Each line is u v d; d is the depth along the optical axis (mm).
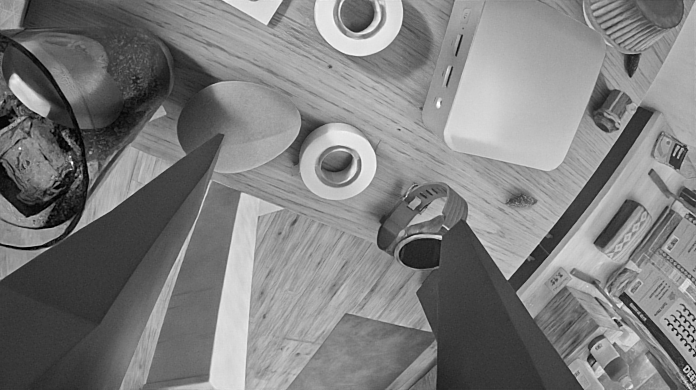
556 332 993
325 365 1845
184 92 235
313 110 256
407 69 249
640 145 806
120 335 53
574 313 961
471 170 298
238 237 687
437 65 243
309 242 1423
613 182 859
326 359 1818
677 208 969
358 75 247
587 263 1006
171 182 66
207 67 230
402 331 1780
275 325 1640
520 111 224
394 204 305
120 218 54
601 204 887
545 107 225
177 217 64
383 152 279
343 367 1876
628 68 263
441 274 106
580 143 300
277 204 290
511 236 344
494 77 210
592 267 1022
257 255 1422
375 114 263
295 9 219
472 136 229
